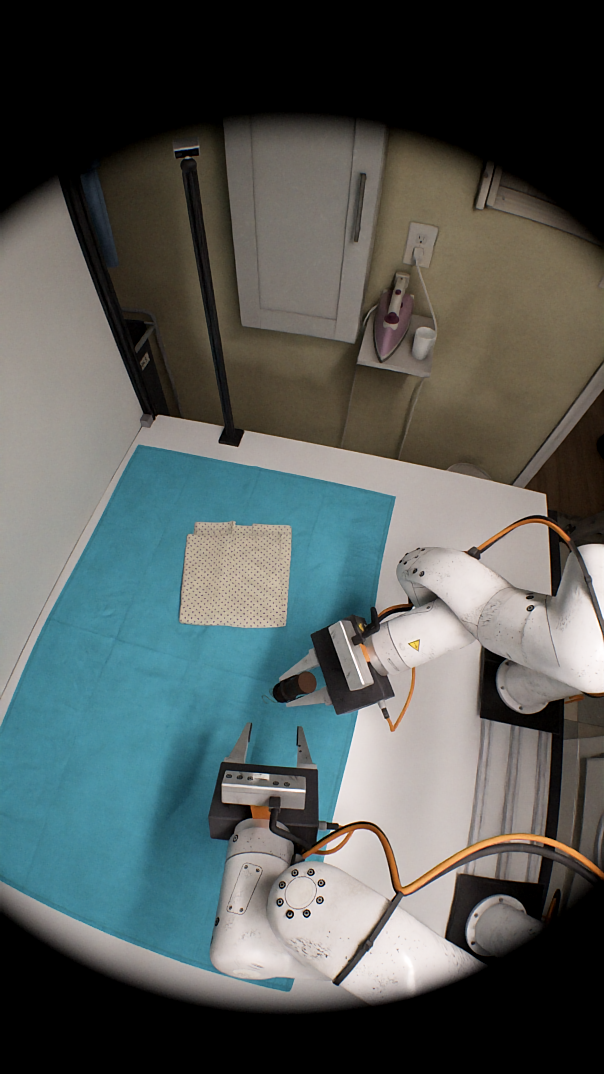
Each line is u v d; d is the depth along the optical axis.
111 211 1.141
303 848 0.400
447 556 0.523
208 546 0.972
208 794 0.741
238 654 0.863
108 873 0.673
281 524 1.010
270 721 0.802
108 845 0.696
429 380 1.451
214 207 1.085
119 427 1.053
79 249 0.721
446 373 1.404
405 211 0.977
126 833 0.707
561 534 0.395
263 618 0.884
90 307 0.812
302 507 1.033
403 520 1.015
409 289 1.175
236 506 1.034
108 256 1.158
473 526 1.007
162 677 0.841
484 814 0.702
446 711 0.809
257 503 1.038
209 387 1.774
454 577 0.493
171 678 0.840
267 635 0.882
